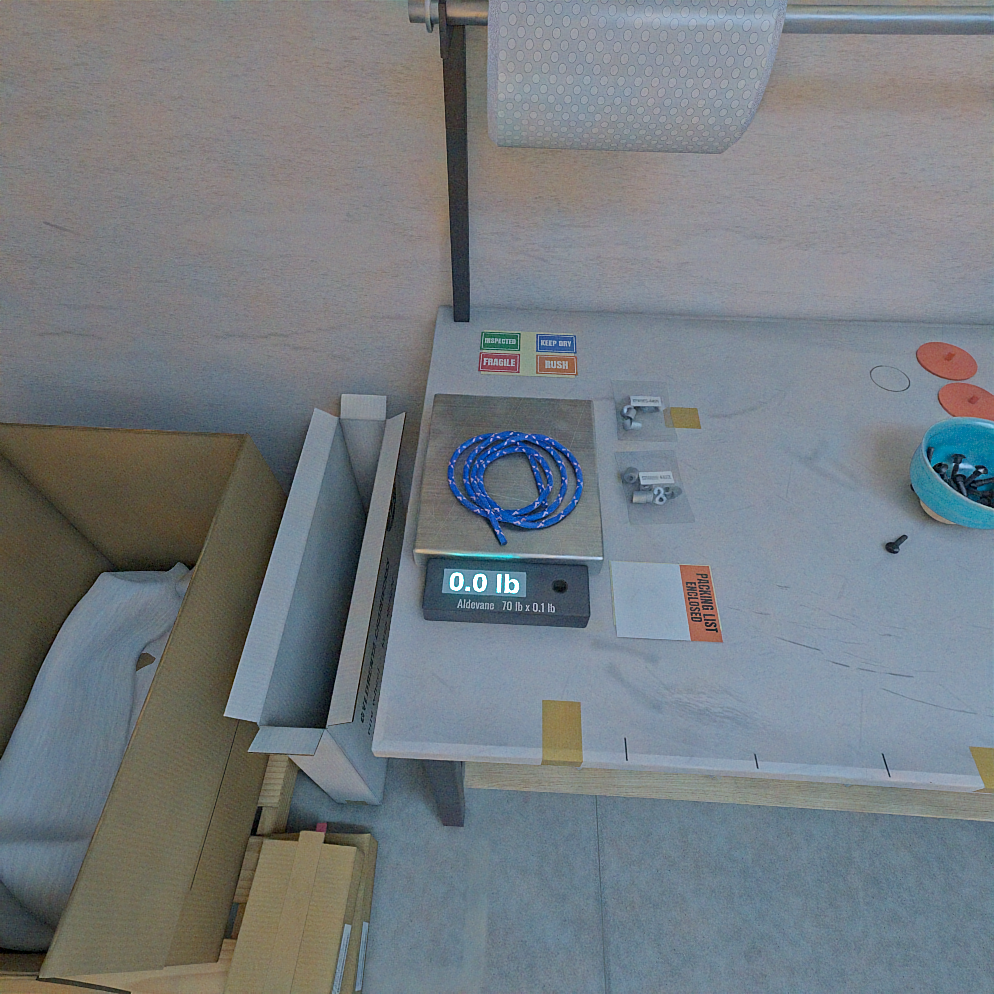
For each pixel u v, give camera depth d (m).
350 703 0.975
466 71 0.911
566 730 0.758
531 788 1.338
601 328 1.197
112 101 0.970
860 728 0.767
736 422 1.059
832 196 1.035
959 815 1.326
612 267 1.157
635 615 0.846
